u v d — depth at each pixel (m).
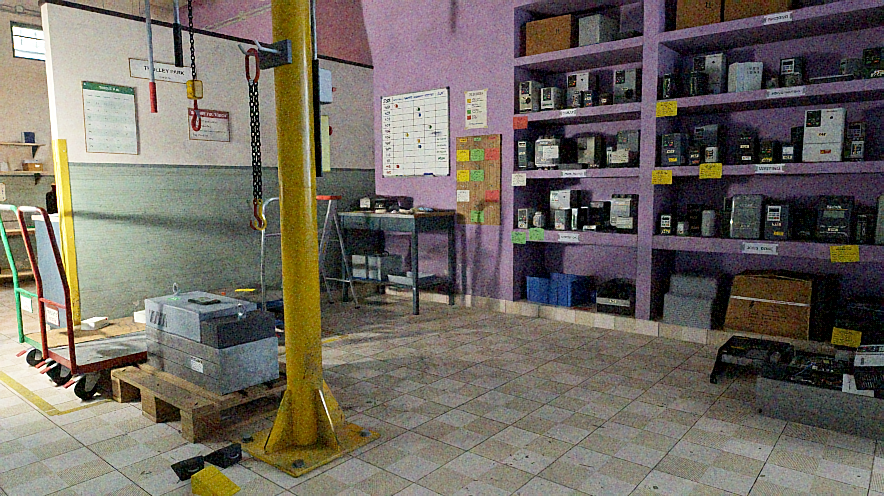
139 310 3.848
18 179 6.347
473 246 4.776
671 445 2.252
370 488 1.954
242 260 4.416
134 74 3.723
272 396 2.821
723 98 3.470
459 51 4.680
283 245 2.177
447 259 4.968
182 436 2.359
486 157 4.576
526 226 4.437
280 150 2.132
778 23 3.264
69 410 2.666
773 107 3.684
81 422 2.529
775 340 3.407
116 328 3.459
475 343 3.731
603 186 4.529
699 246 3.638
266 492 1.935
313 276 2.201
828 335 3.467
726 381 2.972
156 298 2.848
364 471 2.071
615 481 1.984
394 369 3.218
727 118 3.919
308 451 2.192
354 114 5.187
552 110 4.274
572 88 4.388
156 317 2.766
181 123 3.984
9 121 6.250
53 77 3.383
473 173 4.673
